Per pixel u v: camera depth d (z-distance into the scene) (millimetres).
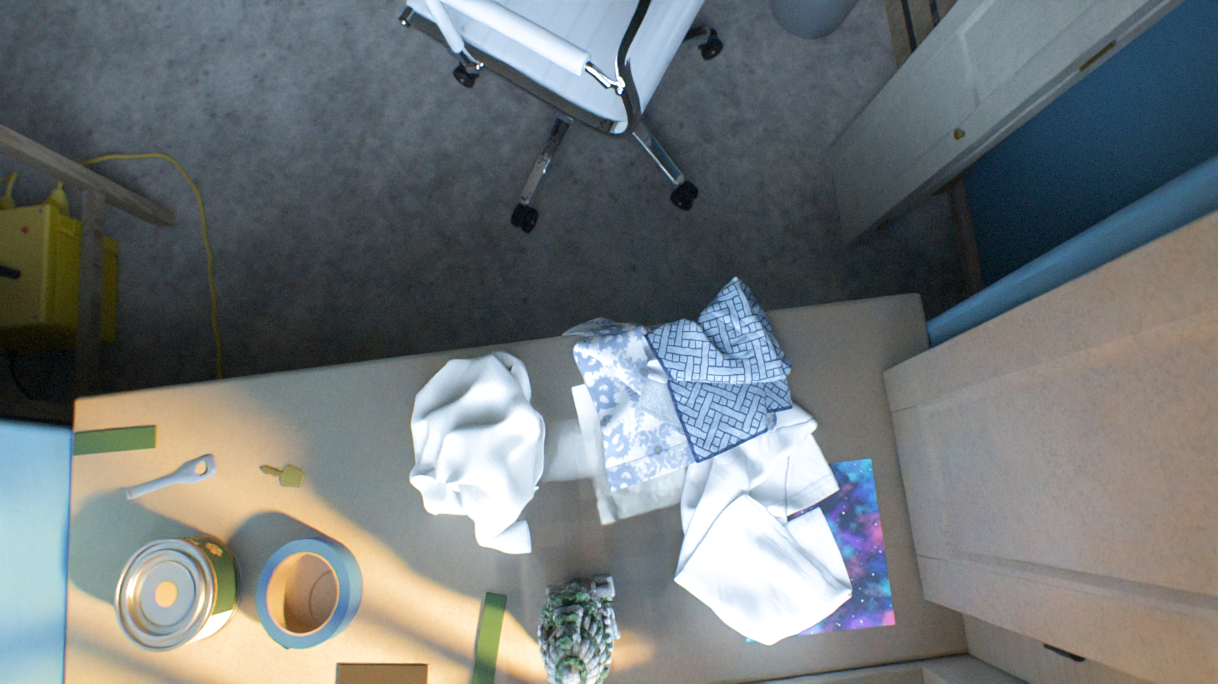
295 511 776
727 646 741
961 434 629
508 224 1717
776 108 1757
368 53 1809
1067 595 484
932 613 742
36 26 1846
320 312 1688
